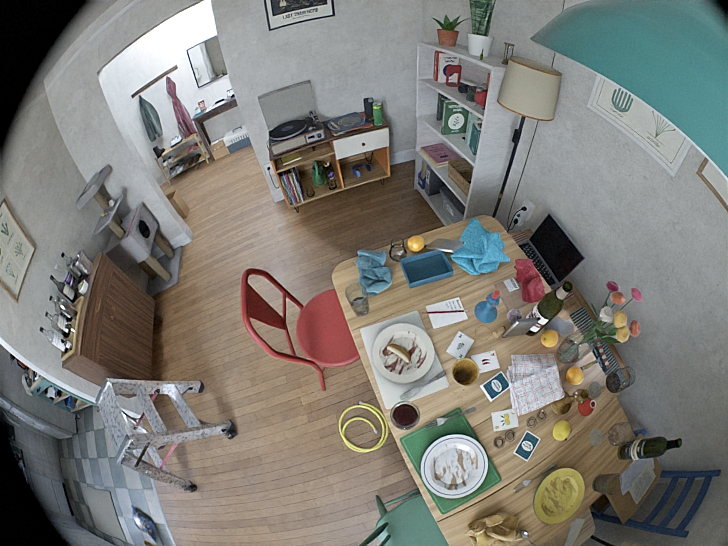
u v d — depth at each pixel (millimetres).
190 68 1915
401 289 1003
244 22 967
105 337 907
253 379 1522
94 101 581
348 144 1850
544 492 588
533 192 1428
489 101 1069
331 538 1014
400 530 761
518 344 880
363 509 1130
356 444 1340
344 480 1223
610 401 738
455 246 1010
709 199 443
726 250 418
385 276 982
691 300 634
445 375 833
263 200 2440
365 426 1398
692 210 540
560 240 1250
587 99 794
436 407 779
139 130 2061
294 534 1004
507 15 849
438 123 1715
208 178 2806
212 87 2349
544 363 823
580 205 1130
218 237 2197
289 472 1225
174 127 2439
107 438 1036
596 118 807
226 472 1169
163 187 2885
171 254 2019
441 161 1917
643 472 735
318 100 1791
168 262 2019
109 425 595
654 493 704
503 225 1851
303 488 1179
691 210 545
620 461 603
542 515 538
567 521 523
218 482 1120
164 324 1703
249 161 2908
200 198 2577
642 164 698
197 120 2440
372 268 996
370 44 1533
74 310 700
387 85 1911
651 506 624
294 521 1054
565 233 1214
